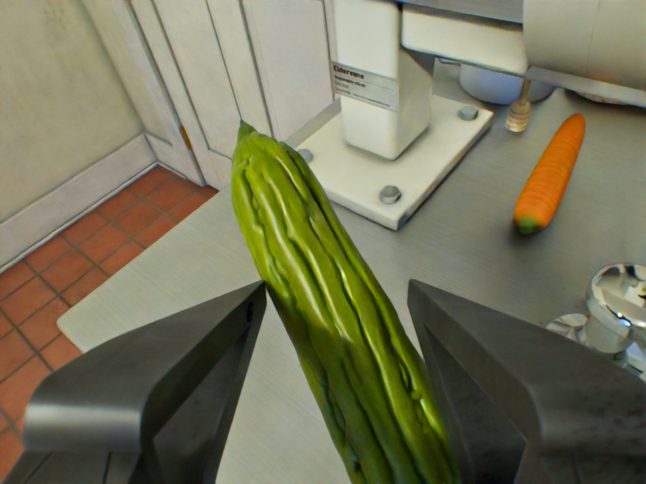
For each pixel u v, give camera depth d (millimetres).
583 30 206
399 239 366
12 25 1379
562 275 325
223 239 388
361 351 123
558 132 396
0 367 1380
